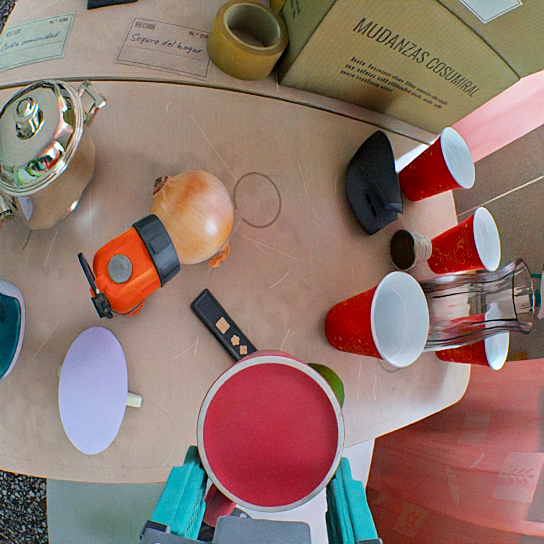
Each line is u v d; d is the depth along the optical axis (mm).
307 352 378
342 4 292
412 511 746
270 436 167
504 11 239
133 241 192
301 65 390
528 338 587
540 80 377
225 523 89
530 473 371
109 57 336
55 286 280
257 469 164
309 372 172
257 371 172
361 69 399
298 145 421
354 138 465
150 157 342
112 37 341
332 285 406
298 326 379
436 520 656
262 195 388
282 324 372
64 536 319
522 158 596
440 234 472
